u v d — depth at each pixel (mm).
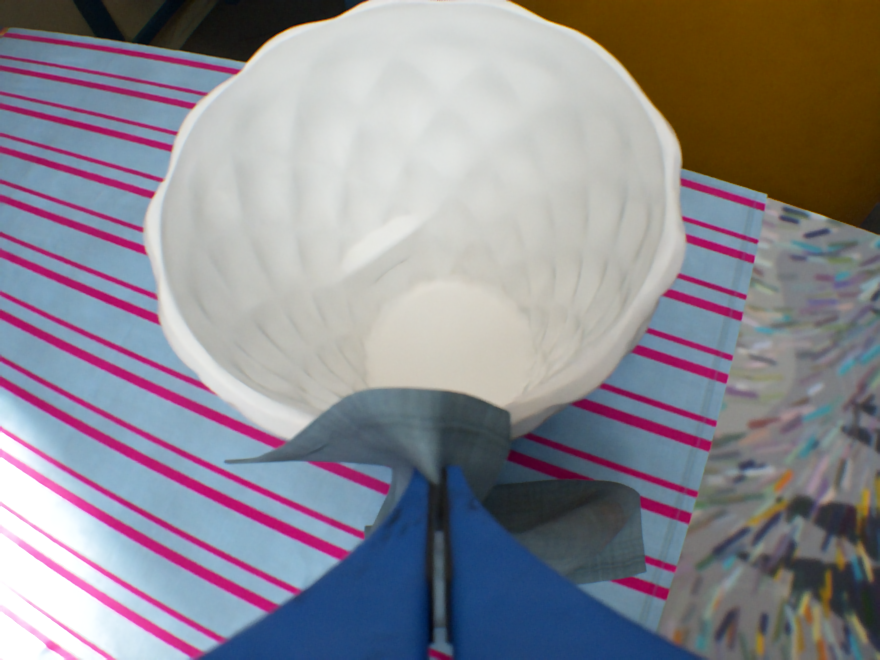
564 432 400
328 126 299
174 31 1812
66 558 391
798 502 369
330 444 187
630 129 238
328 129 300
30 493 412
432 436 148
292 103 277
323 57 272
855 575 348
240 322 253
